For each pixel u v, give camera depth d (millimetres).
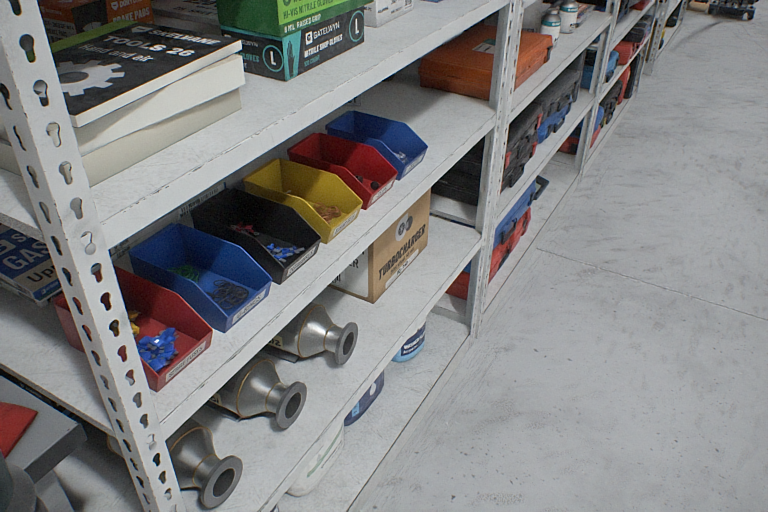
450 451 1775
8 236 1102
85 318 666
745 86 4102
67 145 569
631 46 3129
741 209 2849
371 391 1773
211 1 1274
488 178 1769
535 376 2009
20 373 878
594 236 2657
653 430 1840
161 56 774
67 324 890
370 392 1769
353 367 1420
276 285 1045
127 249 1108
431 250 1789
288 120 854
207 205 1096
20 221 638
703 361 2069
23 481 159
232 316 937
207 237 1025
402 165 1308
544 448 1786
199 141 787
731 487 1685
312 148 1330
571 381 1993
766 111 3770
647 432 1834
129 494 1153
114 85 696
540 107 2149
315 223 1127
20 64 509
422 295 1627
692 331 2186
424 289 1647
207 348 923
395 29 1176
